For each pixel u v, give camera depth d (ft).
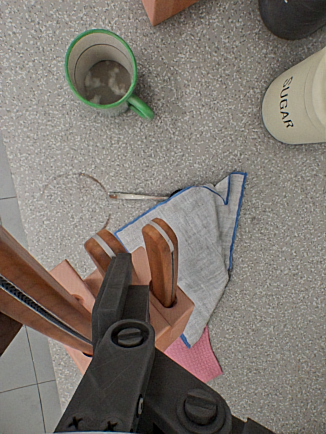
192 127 1.492
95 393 0.189
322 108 1.057
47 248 1.553
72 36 1.385
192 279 1.584
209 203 1.525
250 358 1.750
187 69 1.442
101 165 1.495
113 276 0.315
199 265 1.565
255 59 1.456
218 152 1.523
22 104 1.422
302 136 1.294
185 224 1.562
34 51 1.386
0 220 4.461
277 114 1.346
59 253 1.562
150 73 1.434
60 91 1.422
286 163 1.557
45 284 0.293
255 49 1.448
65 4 1.362
